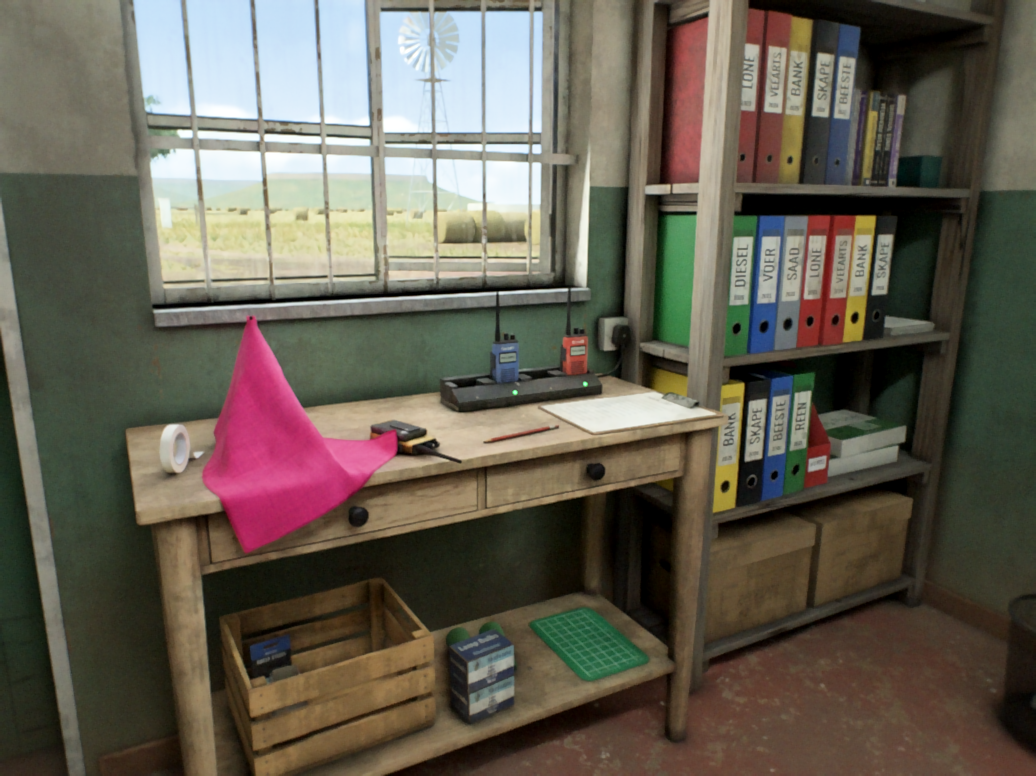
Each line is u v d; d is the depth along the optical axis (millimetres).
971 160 2021
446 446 1336
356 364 1667
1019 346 2034
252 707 1273
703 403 1737
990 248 2073
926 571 2344
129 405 1466
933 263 2220
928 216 2219
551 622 1850
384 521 1268
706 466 1585
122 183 1384
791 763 1666
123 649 1554
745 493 1879
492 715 1513
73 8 1296
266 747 1311
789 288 1811
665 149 1850
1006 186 2020
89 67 1324
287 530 1135
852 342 1950
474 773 1631
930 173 2056
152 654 1584
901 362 2344
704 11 1667
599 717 1813
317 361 1624
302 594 1718
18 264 1333
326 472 1173
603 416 1518
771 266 1762
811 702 1873
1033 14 1920
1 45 1260
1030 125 1953
